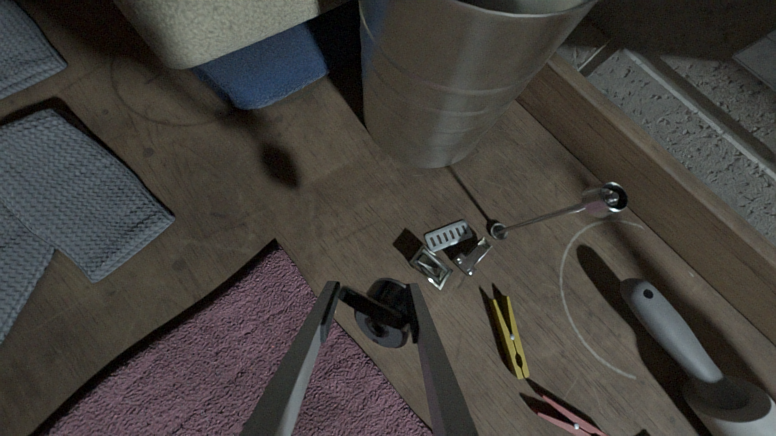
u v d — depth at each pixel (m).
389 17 0.137
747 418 0.200
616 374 0.242
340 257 0.244
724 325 0.265
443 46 0.133
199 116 0.266
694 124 0.219
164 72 0.275
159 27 0.163
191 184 0.247
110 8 0.288
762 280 0.235
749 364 0.257
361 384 0.214
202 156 0.255
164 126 0.259
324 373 0.213
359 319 0.131
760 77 0.150
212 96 0.273
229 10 0.176
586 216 0.281
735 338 0.262
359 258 0.245
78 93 0.259
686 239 0.262
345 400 0.210
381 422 0.209
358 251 0.247
